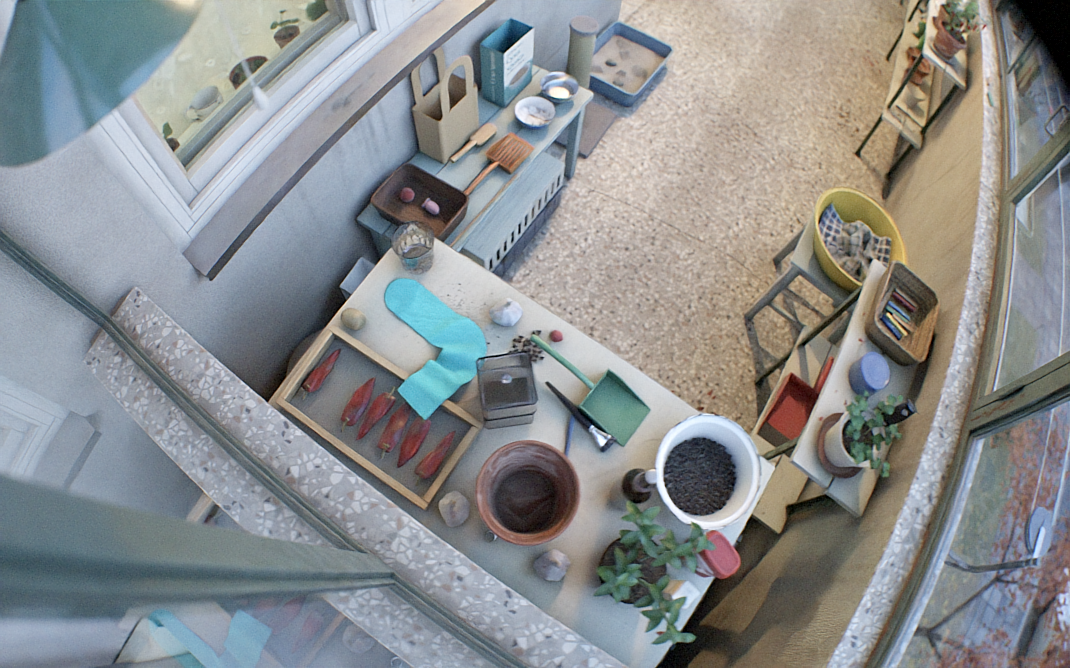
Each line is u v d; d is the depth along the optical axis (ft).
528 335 3.971
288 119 4.139
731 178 7.314
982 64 4.133
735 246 7.029
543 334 3.970
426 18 4.598
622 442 3.756
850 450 3.411
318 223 5.146
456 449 3.685
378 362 3.847
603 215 7.170
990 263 3.365
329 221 5.281
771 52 8.065
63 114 0.899
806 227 5.491
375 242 6.115
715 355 6.652
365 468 3.669
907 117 6.317
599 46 7.799
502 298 4.046
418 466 3.693
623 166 7.372
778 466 5.113
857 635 2.746
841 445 3.364
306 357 3.976
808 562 4.086
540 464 3.513
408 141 5.566
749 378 6.568
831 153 7.466
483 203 5.566
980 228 3.452
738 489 3.564
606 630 3.455
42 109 0.871
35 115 0.874
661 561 2.920
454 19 4.610
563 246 7.062
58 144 0.932
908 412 3.284
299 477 3.097
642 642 3.425
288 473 3.104
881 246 5.159
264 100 1.721
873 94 7.879
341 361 3.960
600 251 7.035
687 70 7.885
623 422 3.790
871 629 2.748
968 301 3.278
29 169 2.250
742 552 5.751
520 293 4.052
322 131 4.279
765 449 5.162
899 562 2.841
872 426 3.341
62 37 0.822
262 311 5.189
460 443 3.694
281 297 5.336
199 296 4.270
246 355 5.359
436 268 4.120
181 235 3.890
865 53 8.200
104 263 3.179
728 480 3.632
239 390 3.236
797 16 8.409
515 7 5.449
